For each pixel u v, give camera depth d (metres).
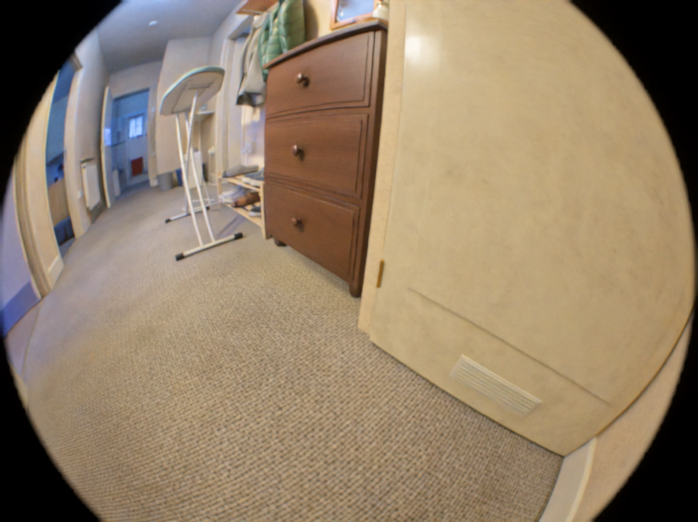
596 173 0.147
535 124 0.193
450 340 0.439
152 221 1.391
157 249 1.006
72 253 0.884
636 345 0.117
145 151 3.745
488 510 0.201
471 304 0.378
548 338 0.274
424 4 0.181
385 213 0.483
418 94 0.304
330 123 0.563
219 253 1.005
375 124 0.486
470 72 0.221
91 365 0.344
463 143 0.290
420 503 0.258
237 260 0.962
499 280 0.326
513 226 0.282
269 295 0.781
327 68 0.484
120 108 2.452
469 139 0.281
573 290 0.227
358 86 0.453
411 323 0.503
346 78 0.463
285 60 0.577
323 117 0.575
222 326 0.632
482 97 0.232
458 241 0.361
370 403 0.475
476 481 0.277
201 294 0.743
